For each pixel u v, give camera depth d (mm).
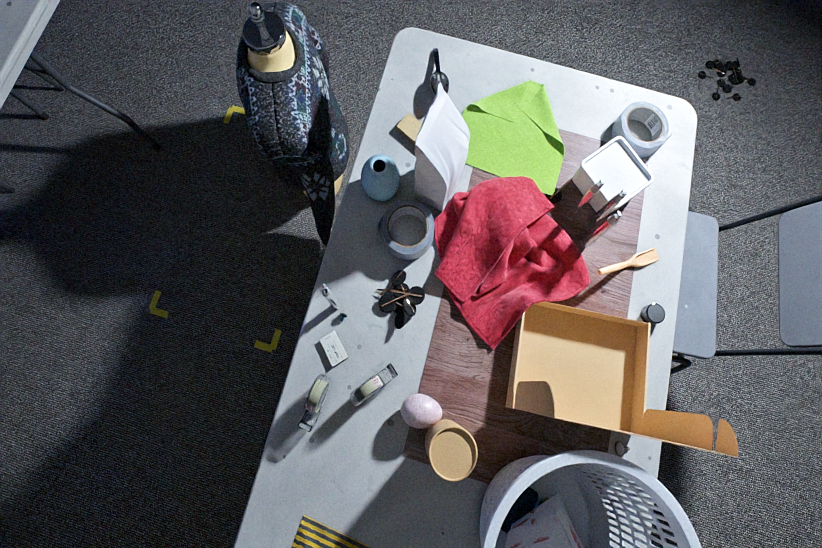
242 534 811
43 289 1677
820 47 1932
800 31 1953
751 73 1900
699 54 1924
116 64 1916
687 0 1993
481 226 912
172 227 1735
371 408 864
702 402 1573
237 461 1531
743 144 1818
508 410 861
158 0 1997
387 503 823
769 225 1733
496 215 900
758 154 1807
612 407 860
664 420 740
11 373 1603
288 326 1642
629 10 1979
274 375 1600
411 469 837
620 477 631
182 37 1948
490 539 564
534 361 881
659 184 975
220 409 1572
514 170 980
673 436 707
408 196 969
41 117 1838
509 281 905
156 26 1963
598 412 858
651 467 836
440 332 897
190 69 1908
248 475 1520
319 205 1380
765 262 1697
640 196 967
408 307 891
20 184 1782
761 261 1698
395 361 885
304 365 884
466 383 873
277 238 1723
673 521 578
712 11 1979
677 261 933
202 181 1782
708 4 1988
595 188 815
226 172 1791
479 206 912
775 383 1588
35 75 1904
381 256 937
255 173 1789
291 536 810
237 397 1582
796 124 1840
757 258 1701
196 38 1946
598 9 1980
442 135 776
